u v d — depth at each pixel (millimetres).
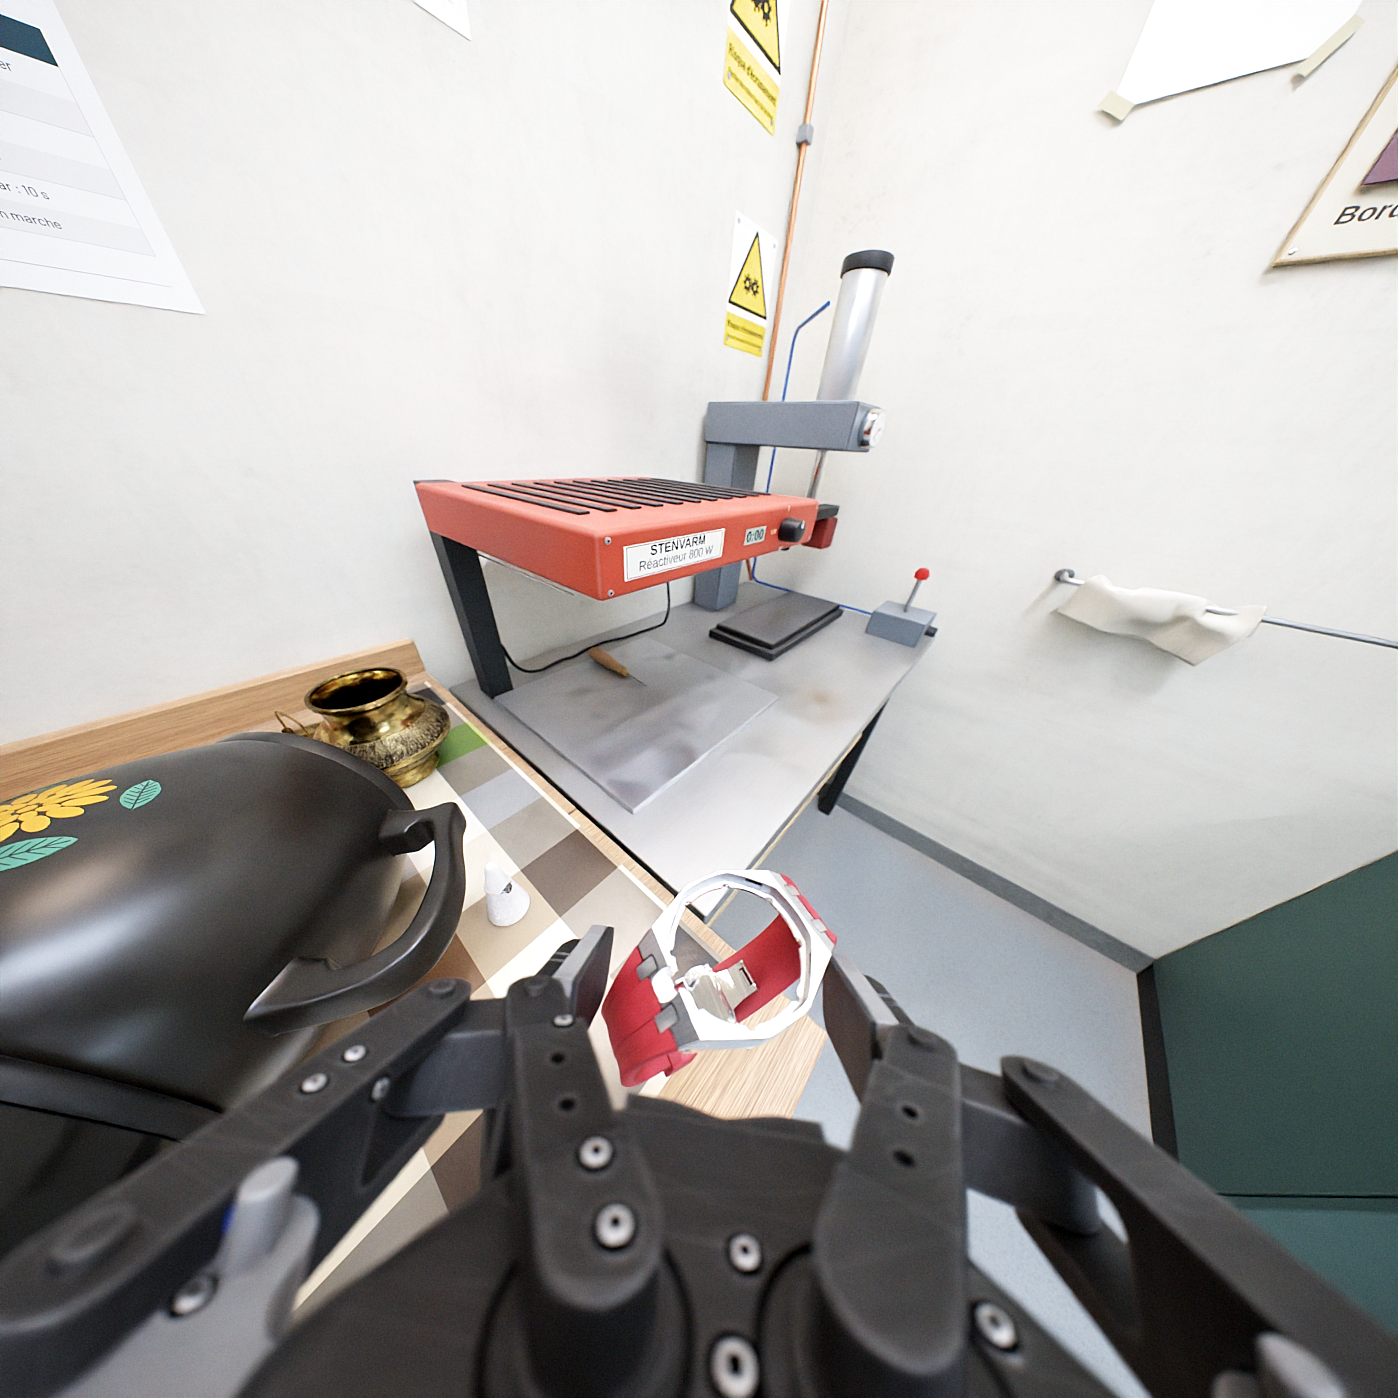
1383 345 492
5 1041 116
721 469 846
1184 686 748
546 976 90
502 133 427
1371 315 489
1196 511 651
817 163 755
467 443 537
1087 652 821
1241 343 559
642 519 317
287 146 334
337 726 348
